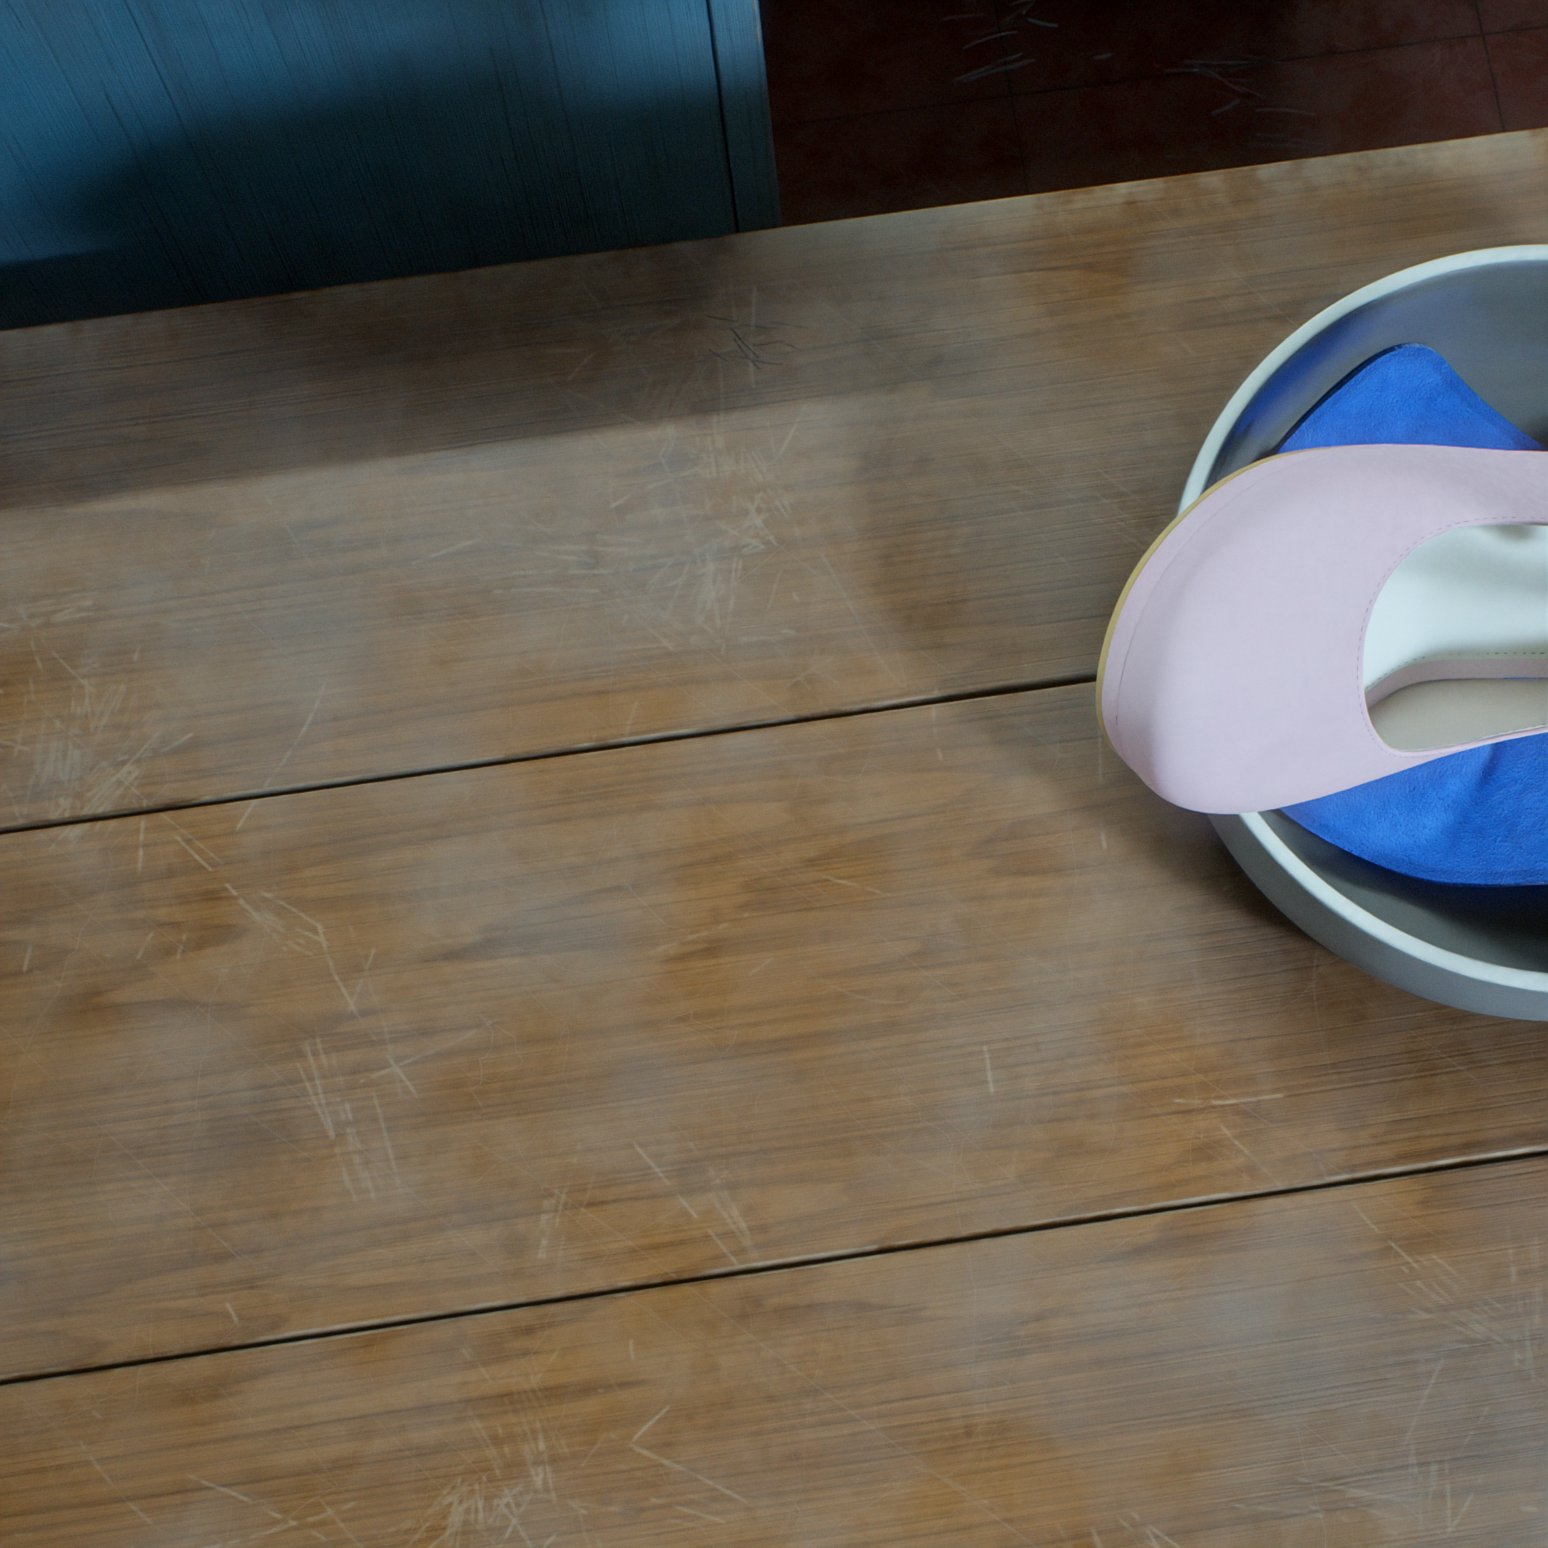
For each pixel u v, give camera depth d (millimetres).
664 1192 881
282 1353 867
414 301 948
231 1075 887
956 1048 892
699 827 908
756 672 920
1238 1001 897
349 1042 890
